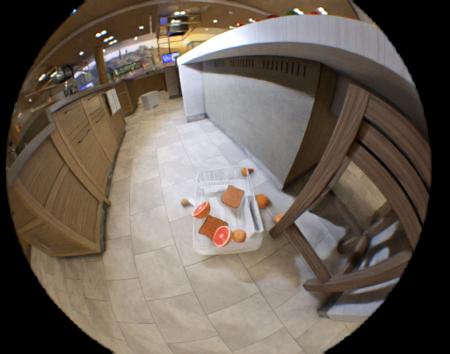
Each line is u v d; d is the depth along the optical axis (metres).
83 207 0.477
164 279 0.477
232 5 1.190
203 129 1.583
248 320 0.302
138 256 0.555
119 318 0.203
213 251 0.574
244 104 0.889
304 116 0.486
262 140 0.859
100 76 2.063
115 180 1.010
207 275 0.510
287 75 0.461
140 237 0.649
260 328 0.251
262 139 0.855
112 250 0.546
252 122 0.888
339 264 0.400
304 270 0.456
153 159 1.203
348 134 0.176
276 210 0.767
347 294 0.172
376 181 0.127
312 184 0.319
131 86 2.504
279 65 0.468
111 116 1.213
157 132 1.631
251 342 0.184
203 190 0.770
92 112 0.745
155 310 0.324
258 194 0.831
